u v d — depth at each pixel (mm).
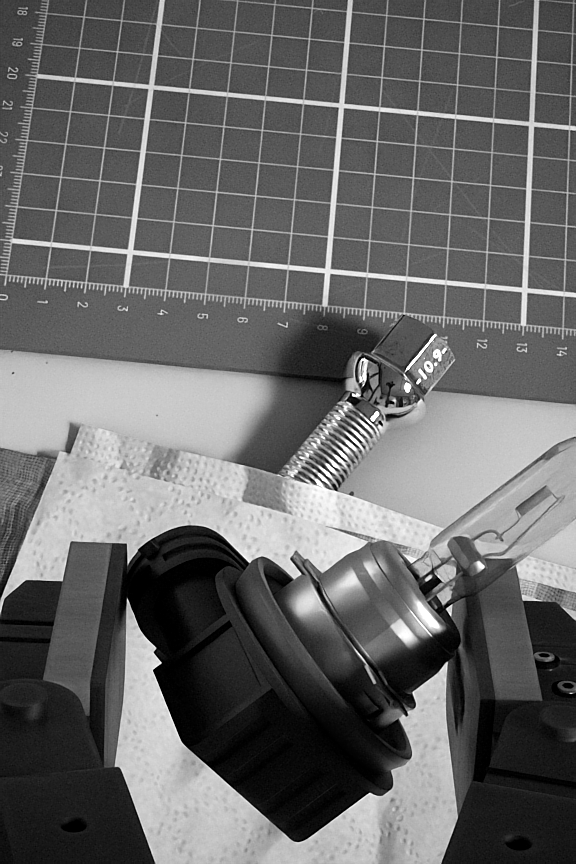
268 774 262
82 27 614
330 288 584
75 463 557
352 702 261
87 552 274
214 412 570
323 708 255
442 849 521
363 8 622
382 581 261
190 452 565
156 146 600
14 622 266
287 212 593
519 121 609
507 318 583
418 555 550
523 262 590
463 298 585
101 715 247
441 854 520
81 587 265
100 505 553
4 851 211
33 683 243
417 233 592
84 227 588
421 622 260
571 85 614
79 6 617
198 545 280
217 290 582
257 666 255
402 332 558
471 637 258
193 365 574
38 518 551
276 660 256
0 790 214
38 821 210
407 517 553
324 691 255
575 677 259
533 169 602
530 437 571
